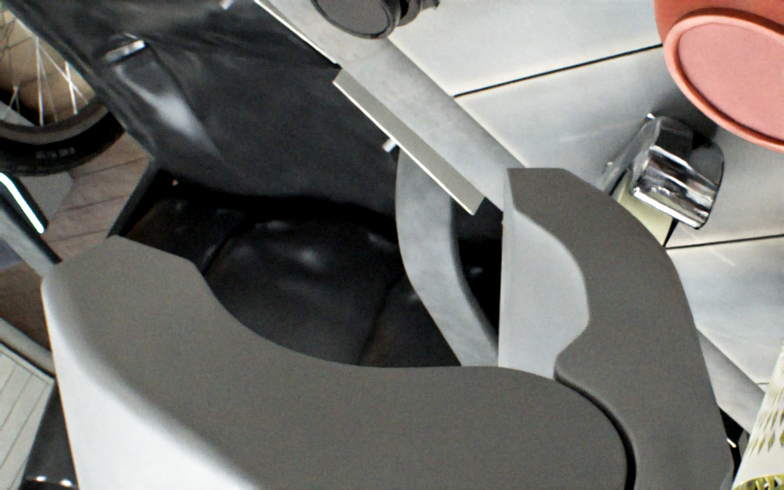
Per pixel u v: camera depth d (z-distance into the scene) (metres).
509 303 0.284
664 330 0.233
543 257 0.263
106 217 3.302
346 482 0.200
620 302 0.238
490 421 0.212
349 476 0.201
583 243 0.255
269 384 0.216
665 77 0.474
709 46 0.378
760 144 0.403
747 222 0.532
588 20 0.463
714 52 0.380
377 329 1.430
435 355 1.375
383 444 0.207
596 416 0.214
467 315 1.216
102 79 1.433
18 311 4.252
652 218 0.484
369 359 1.414
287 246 1.533
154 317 0.233
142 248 0.258
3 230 1.488
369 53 0.529
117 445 0.223
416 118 0.557
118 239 0.263
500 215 1.392
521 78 0.510
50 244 3.617
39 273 1.564
